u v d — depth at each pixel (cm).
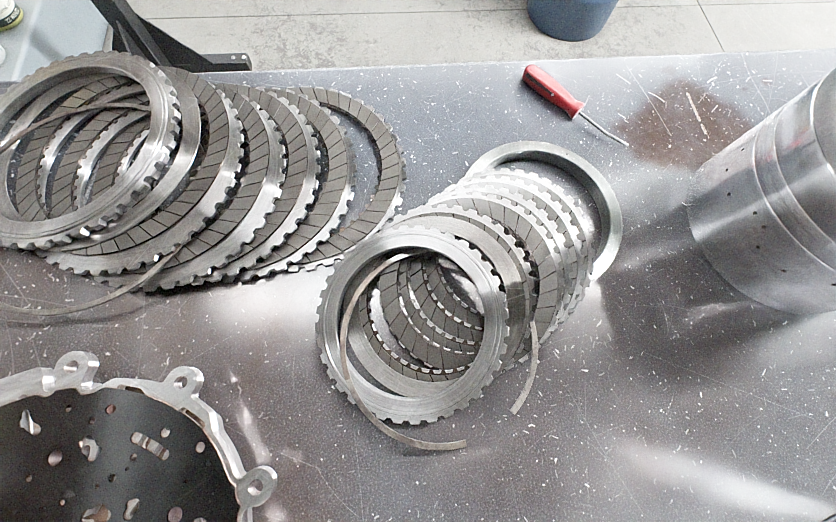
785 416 29.5
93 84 34.5
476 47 159.5
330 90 37.4
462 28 162.9
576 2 148.0
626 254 33.6
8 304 28.6
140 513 21.8
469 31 162.5
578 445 27.8
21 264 29.7
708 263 33.8
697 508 26.9
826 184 24.0
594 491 26.8
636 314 31.7
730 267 32.2
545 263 28.9
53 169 32.8
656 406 29.1
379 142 35.4
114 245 28.7
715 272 33.5
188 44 149.6
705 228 33.3
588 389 29.2
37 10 117.9
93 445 23.0
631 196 35.8
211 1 158.6
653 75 41.5
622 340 30.8
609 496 26.7
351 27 158.7
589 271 30.1
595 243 33.7
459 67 40.0
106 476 22.3
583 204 35.1
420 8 165.5
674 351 30.8
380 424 26.2
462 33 161.8
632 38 167.7
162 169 33.5
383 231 30.2
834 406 30.0
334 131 34.2
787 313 32.6
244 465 25.9
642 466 27.6
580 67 41.2
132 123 33.8
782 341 31.7
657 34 169.7
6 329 28.0
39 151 32.4
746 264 30.9
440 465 26.7
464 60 156.4
